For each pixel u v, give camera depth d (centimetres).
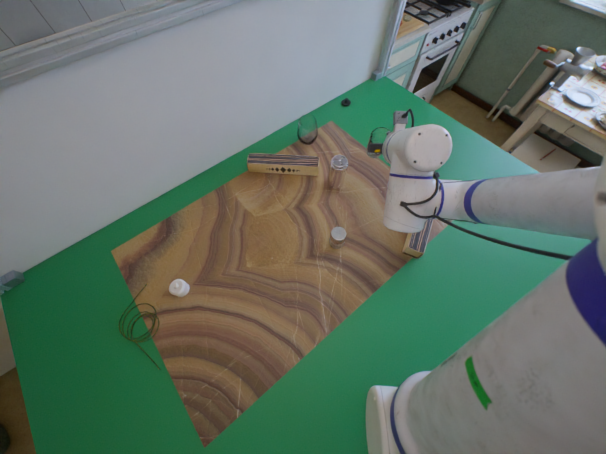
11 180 69.1
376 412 49.5
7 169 67.0
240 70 89.2
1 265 83.2
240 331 79.8
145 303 83.8
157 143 88.3
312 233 95.7
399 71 181.0
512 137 170.9
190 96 84.3
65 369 75.4
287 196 103.7
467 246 92.7
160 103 79.8
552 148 168.5
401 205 60.0
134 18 59.4
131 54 66.8
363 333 79.3
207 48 77.5
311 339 78.5
